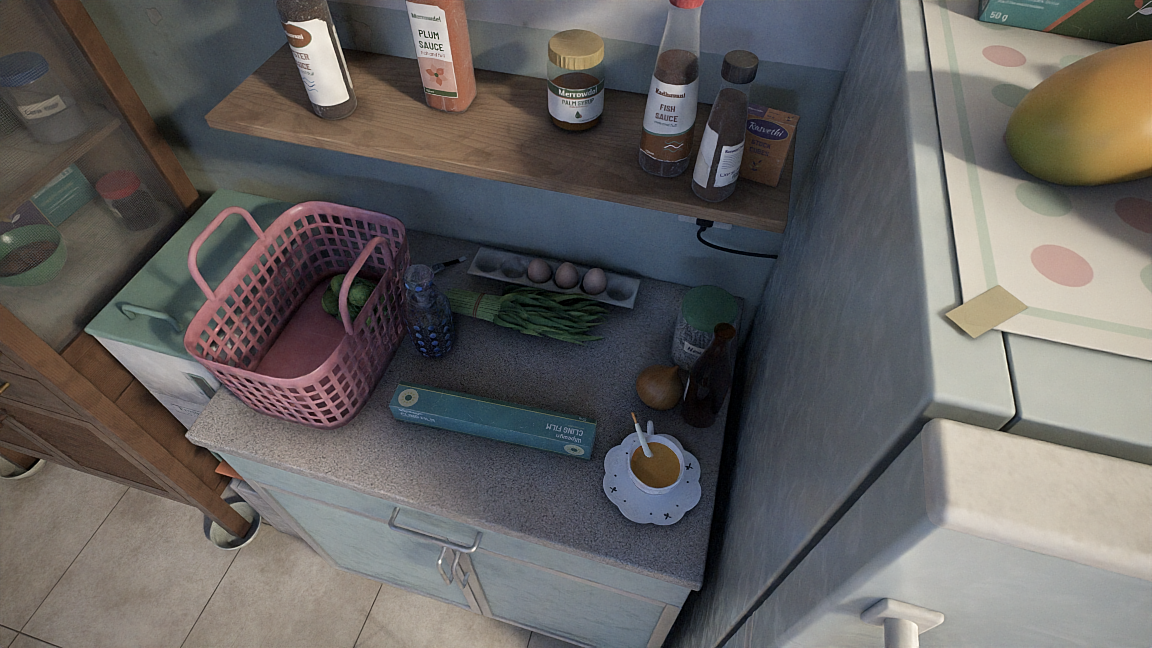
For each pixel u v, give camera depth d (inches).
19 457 68.25
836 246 22.47
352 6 35.21
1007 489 10.56
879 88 21.24
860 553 13.50
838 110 28.20
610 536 33.68
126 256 44.85
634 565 32.76
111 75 40.42
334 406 35.75
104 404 45.19
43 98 37.15
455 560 41.99
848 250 20.56
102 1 40.02
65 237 48.27
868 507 13.63
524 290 44.59
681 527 33.95
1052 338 12.44
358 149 31.71
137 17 40.22
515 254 45.39
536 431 35.57
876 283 16.67
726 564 31.44
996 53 19.14
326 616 60.46
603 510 34.57
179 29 40.00
